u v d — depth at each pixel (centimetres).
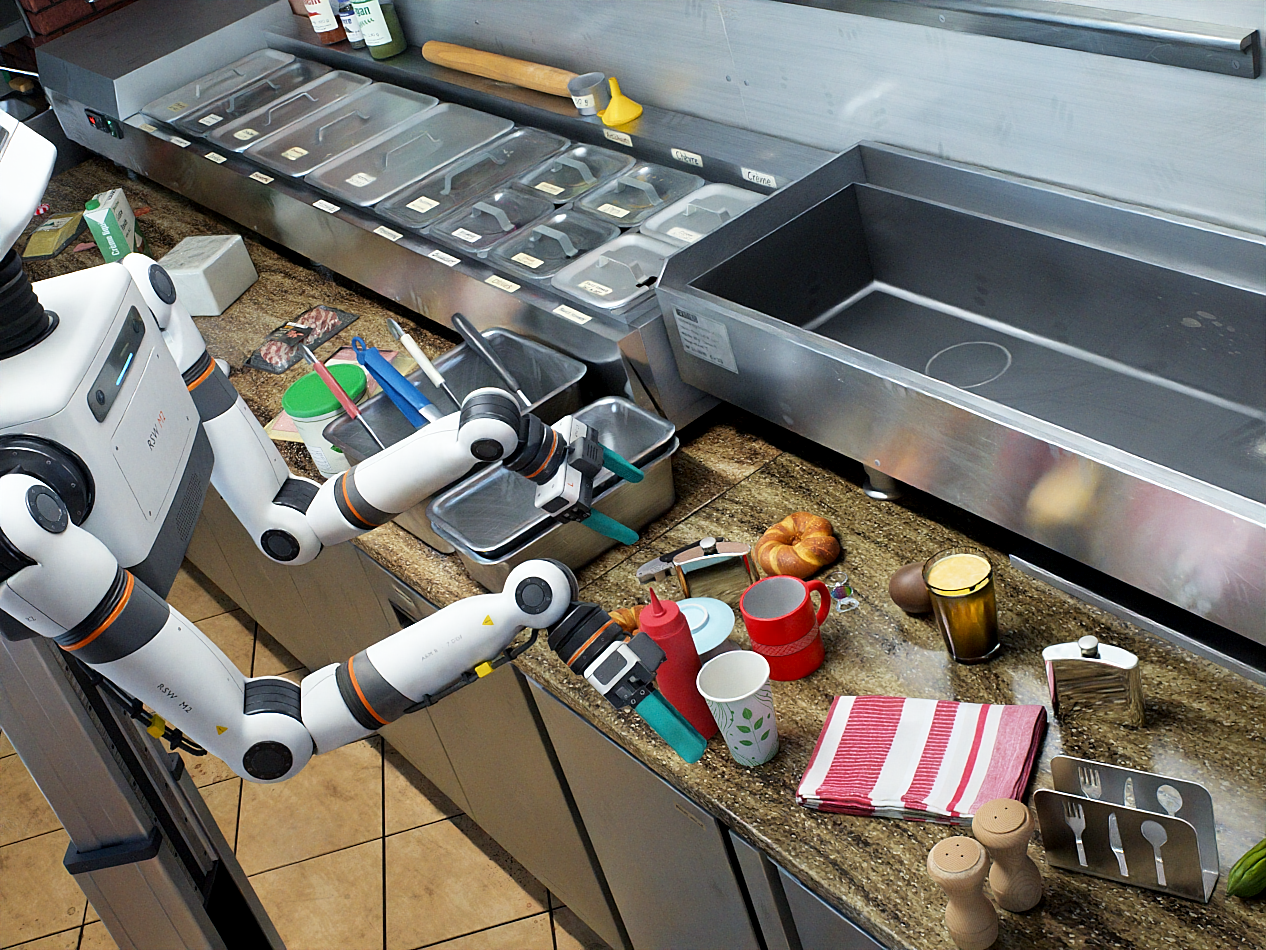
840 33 235.3
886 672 195.3
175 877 204.2
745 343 217.5
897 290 247.1
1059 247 214.6
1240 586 164.6
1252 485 191.2
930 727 184.7
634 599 219.5
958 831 173.2
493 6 311.7
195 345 195.8
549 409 239.4
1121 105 200.4
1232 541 162.1
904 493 221.2
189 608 413.8
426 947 302.5
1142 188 204.7
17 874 350.0
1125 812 155.6
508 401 191.7
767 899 196.5
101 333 170.6
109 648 160.0
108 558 160.1
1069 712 181.0
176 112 363.7
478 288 260.1
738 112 265.6
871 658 197.9
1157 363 211.2
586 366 243.1
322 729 169.5
